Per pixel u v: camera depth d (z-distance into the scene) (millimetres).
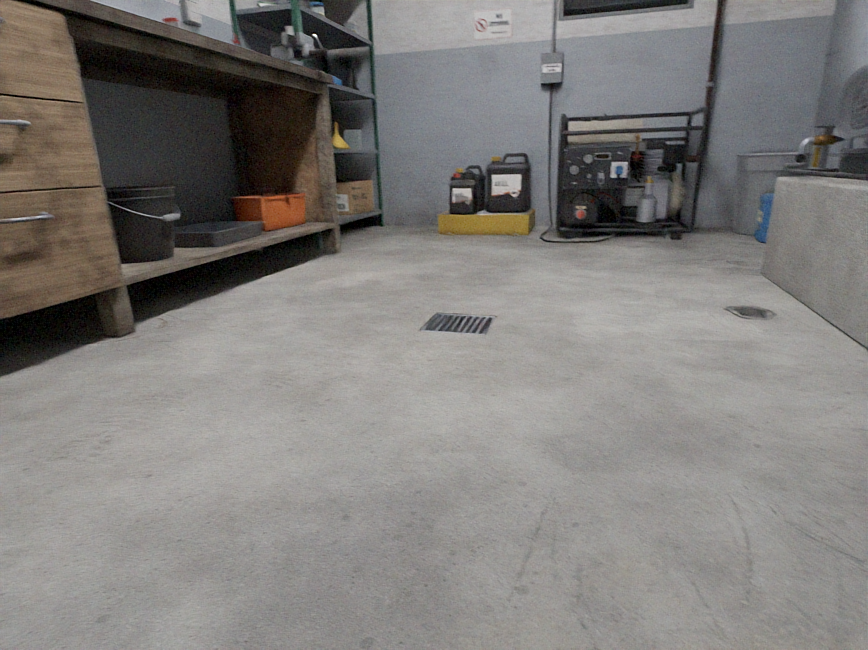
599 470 833
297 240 3443
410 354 1356
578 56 3391
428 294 1957
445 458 879
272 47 2497
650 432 942
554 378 1183
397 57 3695
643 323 1550
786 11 3036
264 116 2786
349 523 727
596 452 883
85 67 1984
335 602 597
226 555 674
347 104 3893
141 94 2293
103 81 2112
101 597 614
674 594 594
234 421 1027
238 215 2558
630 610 575
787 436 916
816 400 1044
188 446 940
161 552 683
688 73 3258
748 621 558
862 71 1537
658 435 931
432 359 1317
